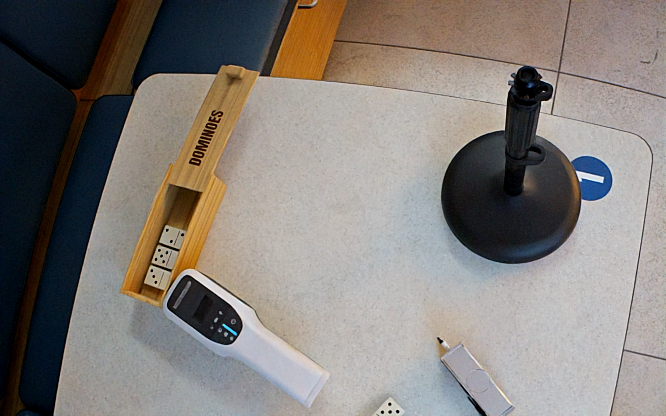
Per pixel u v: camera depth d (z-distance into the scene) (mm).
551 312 729
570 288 728
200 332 702
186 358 762
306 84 758
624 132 726
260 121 761
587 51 1467
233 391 756
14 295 1038
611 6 1464
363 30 1513
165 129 772
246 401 754
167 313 708
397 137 747
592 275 726
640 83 1455
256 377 754
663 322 1442
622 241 724
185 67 1075
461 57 1491
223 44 1069
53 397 1079
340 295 748
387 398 741
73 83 1037
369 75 1508
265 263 756
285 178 757
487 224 704
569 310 728
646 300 1446
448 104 743
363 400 743
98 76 1145
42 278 1091
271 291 755
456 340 737
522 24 1481
